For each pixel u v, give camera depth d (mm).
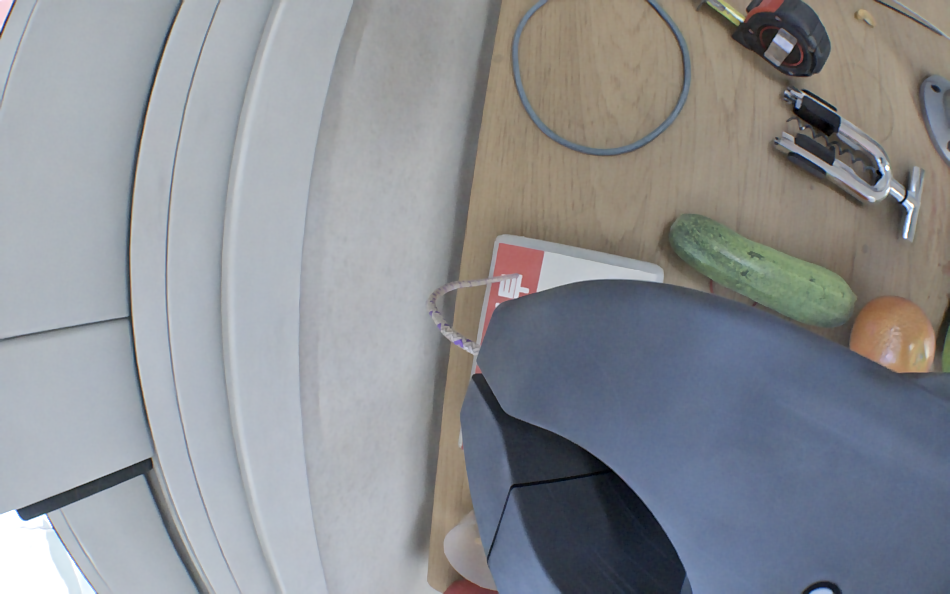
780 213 225
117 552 101
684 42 227
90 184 75
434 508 367
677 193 254
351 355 233
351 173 199
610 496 65
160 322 105
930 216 157
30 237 53
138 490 128
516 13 277
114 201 87
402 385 306
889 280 186
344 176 194
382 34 185
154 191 93
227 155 121
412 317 303
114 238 90
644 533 57
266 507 153
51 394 64
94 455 81
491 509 63
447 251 341
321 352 204
